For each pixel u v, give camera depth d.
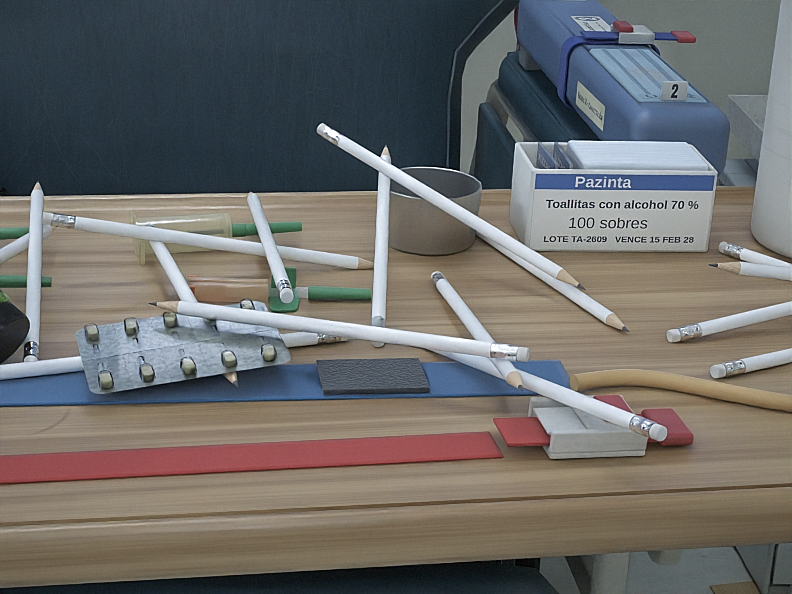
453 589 1.445
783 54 0.934
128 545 0.634
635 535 0.675
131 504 0.661
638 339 0.841
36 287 0.822
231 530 0.640
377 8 1.851
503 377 0.742
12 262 0.899
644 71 1.439
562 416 0.729
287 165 1.870
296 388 0.766
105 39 1.813
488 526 0.661
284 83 1.848
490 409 0.757
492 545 0.665
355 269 0.913
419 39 1.871
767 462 0.721
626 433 0.714
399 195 0.928
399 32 1.862
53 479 0.675
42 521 0.635
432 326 0.844
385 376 0.775
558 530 0.668
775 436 0.745
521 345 0.827
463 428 0.738
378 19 1.853
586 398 0.716
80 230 0.950
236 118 1.849
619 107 1.370
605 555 1.473
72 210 0.980
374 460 0.704
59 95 1.818
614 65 1.456
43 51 1.809
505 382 0.783
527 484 0.693
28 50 1.809
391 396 0.763
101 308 0.846
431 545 0.659
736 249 0.954
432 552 0.661
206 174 1.860
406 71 1.872
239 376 0.776
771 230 0.963
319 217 0.990
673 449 0.729
